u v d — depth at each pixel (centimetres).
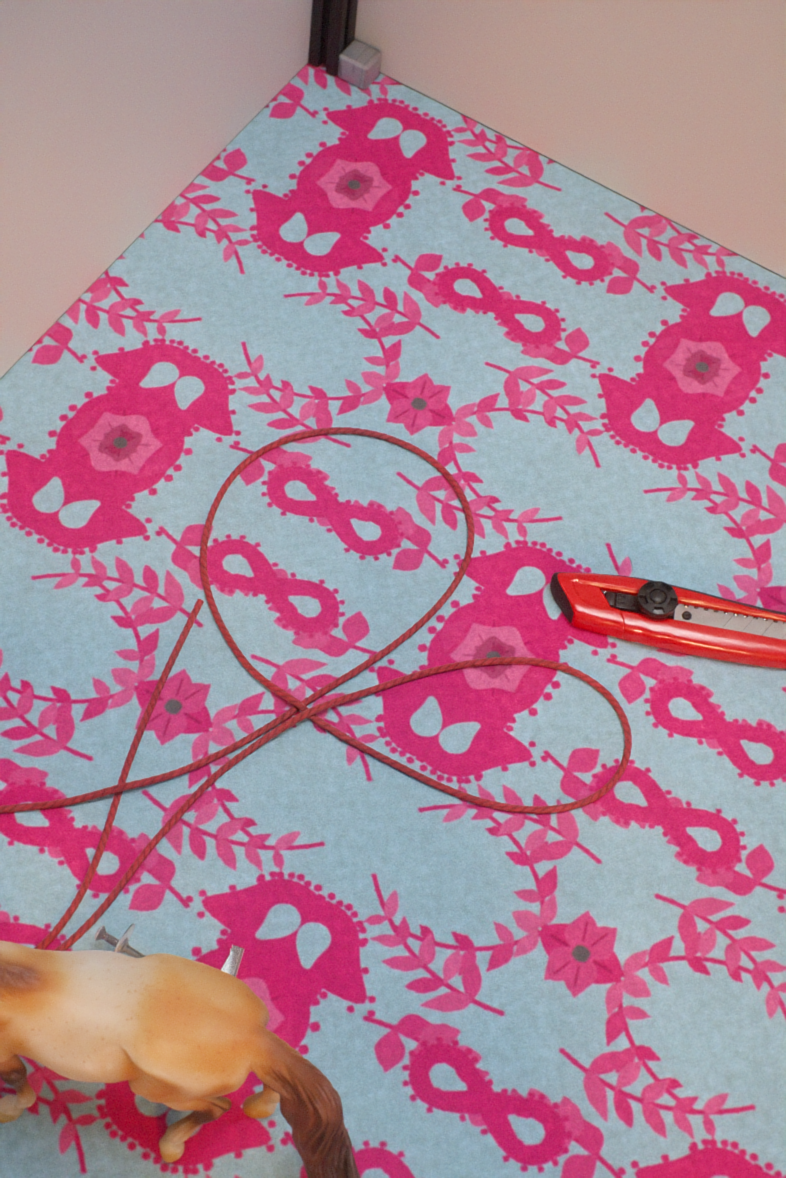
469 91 123.3
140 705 101.8
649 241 120.8
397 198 121.0
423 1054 93.5
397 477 110.4
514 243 119.8
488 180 122.3
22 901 95.8
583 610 105.2
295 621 105.1
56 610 104.3
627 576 106.6
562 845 99.6
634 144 119.1
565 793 101.1
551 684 104.3
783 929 98.2
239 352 114.0
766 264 120.1
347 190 121.0
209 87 116.1
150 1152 90.1
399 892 97.6
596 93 118.0
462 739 102.2
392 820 99.6
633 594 106.2
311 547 107.5
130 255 117.0
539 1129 92.1
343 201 120.5
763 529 110.5
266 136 122.8
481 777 101.2
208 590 105.2
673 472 112.0
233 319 115.2
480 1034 94.2
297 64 125.0
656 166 119.4
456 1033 94.1
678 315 117.9
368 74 124.5
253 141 122.5
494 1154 91.3
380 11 122.7
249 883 97.2
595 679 104.7
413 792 100.5
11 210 103.6
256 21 117.2
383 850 98.7
